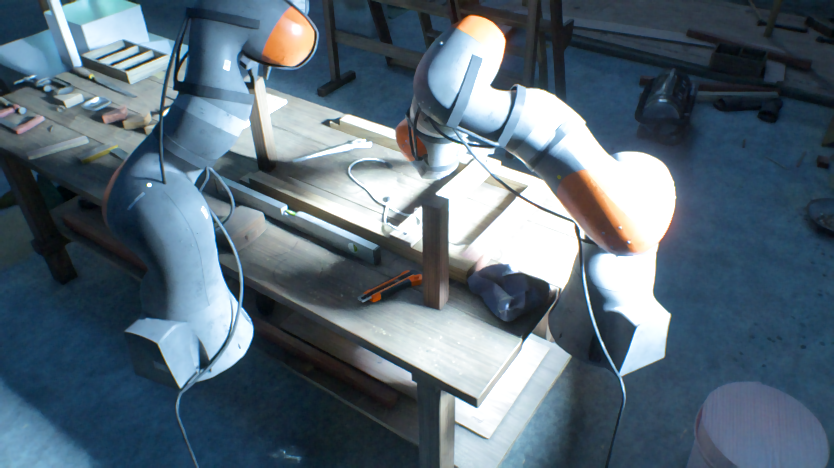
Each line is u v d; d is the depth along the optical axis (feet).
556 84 12.142
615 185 3.978
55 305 8.846
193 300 4.426
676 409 7.387
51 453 7.073
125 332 4.428
